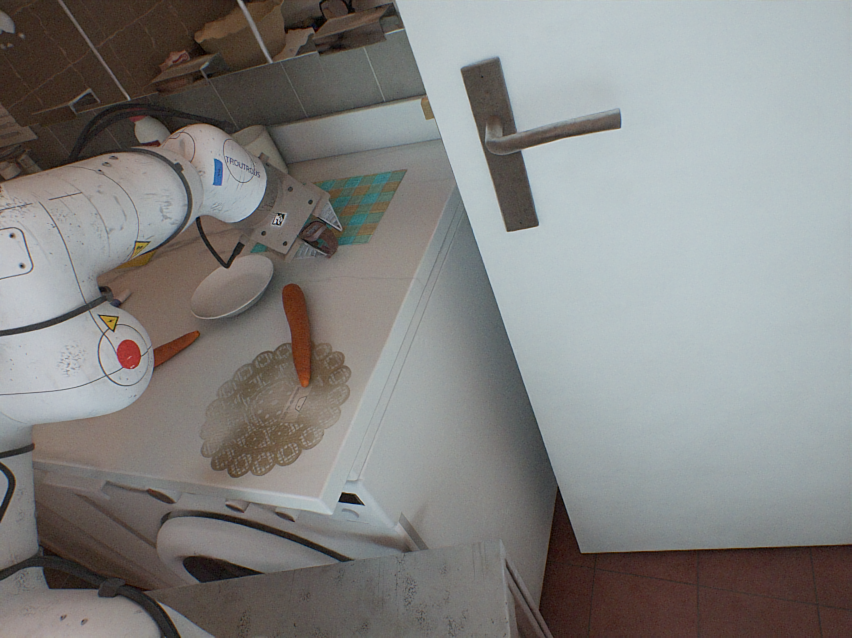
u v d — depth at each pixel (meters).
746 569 1.151
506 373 1.024
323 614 0.622
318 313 0.705
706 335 0.757
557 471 1.035
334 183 0.929
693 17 0.493
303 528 0.741
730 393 0.835
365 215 0.827
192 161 0.528
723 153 0.576
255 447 0.583
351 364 0.622
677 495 1.051
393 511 0.640
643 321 0.751
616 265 0.691
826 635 1.038
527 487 1.140
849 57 0.502
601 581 1.223
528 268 0.708
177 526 0.830
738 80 0.525
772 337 0.748
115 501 0.914
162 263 0.936
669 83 0.534
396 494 0.647
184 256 0.927
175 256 0.938
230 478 0.565
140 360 0.406
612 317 0.752
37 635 0.374
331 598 0.631
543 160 0.602
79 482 0.806
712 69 0.521
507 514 1.019
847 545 1.123
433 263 0.742
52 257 0.358
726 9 0.486
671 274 0.692
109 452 0.652
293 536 0.812
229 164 0.547
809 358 0.768
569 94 0.550
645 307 0.734
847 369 0.775
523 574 1.106
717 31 0.498
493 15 0.508
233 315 0.750
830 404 0.829
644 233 0.654
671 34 0.504
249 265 0.816
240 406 0.631
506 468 1.017
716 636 1.091
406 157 0.914
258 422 0.605
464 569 0.606
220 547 0.779
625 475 1.021
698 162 0.586
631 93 0.544
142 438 0.650
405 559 0.635
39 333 0.359
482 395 0.909
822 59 0.505
